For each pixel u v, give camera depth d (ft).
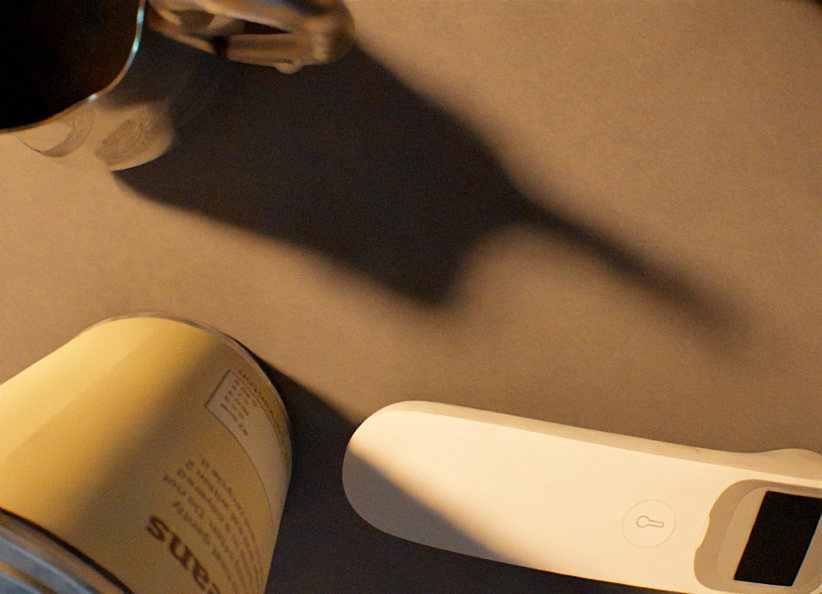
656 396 0.620
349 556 0.630
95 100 0.348
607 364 0.610
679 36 0.558
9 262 0.556
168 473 0.342
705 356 0.616
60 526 0.249
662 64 0.562
